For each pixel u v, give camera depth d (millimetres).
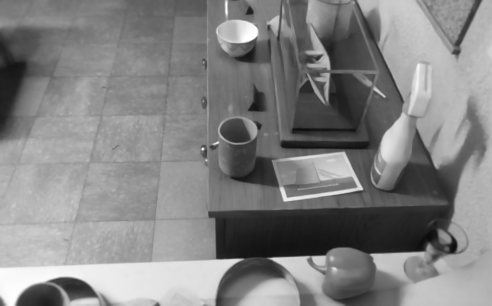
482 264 630
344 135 846
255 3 1225
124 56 2371
